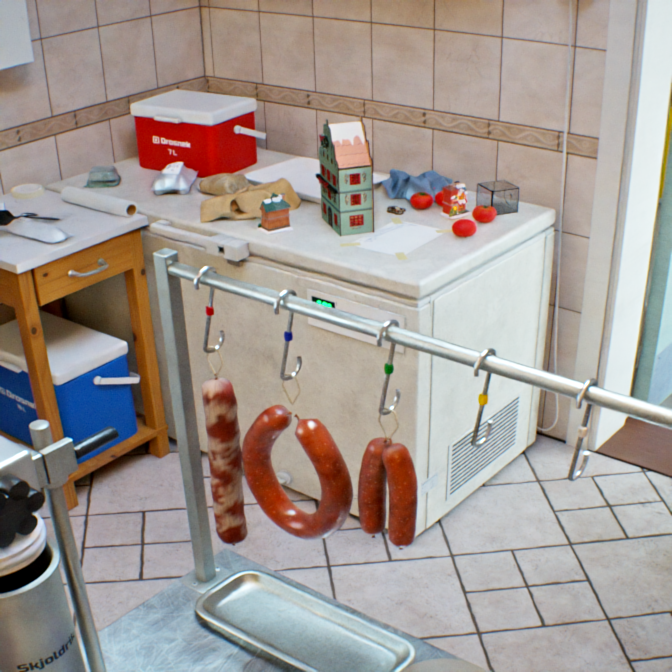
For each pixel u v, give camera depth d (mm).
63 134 3106
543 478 3057
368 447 1104
